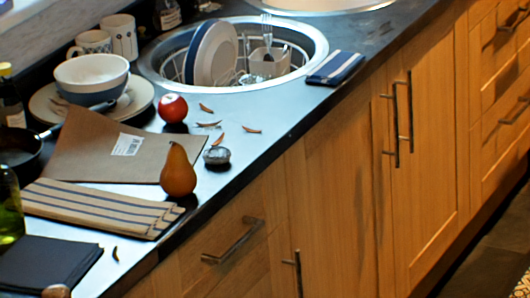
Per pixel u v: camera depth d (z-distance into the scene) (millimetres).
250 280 2911
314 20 3439
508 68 4094
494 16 3919
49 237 2569
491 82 3988
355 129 3250
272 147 2856
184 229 2606
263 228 2923
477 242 4204
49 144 2936
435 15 3491
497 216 4331
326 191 3169
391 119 3411
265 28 3319
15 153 2898
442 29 3600
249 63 3301
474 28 3801
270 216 2942
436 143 3709
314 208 3130
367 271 3449
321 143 3096
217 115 3000
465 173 3926
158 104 2961
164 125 2976
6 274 2464
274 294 3018
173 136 2916
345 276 3339
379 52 3239
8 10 3019
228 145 2870
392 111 3408
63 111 3043
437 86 3648
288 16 3475
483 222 4283
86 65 3091
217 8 3557
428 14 3451
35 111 3019
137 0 3440
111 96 2988
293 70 3454
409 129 3422
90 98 2972
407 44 3420
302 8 3822
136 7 3421
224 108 3029
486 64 3941
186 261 2680
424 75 3559
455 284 4010
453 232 3921
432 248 3799
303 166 3037
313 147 3064
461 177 3903
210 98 3080
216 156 2783
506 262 4093
